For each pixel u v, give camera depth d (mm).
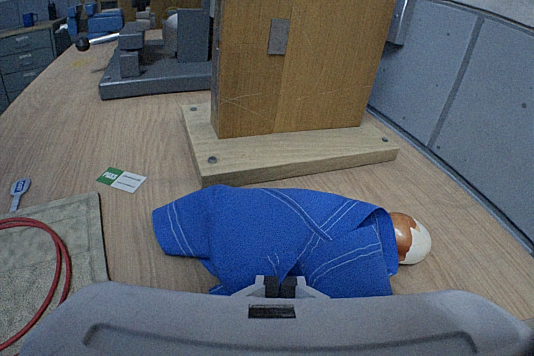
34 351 58
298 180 290
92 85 445
